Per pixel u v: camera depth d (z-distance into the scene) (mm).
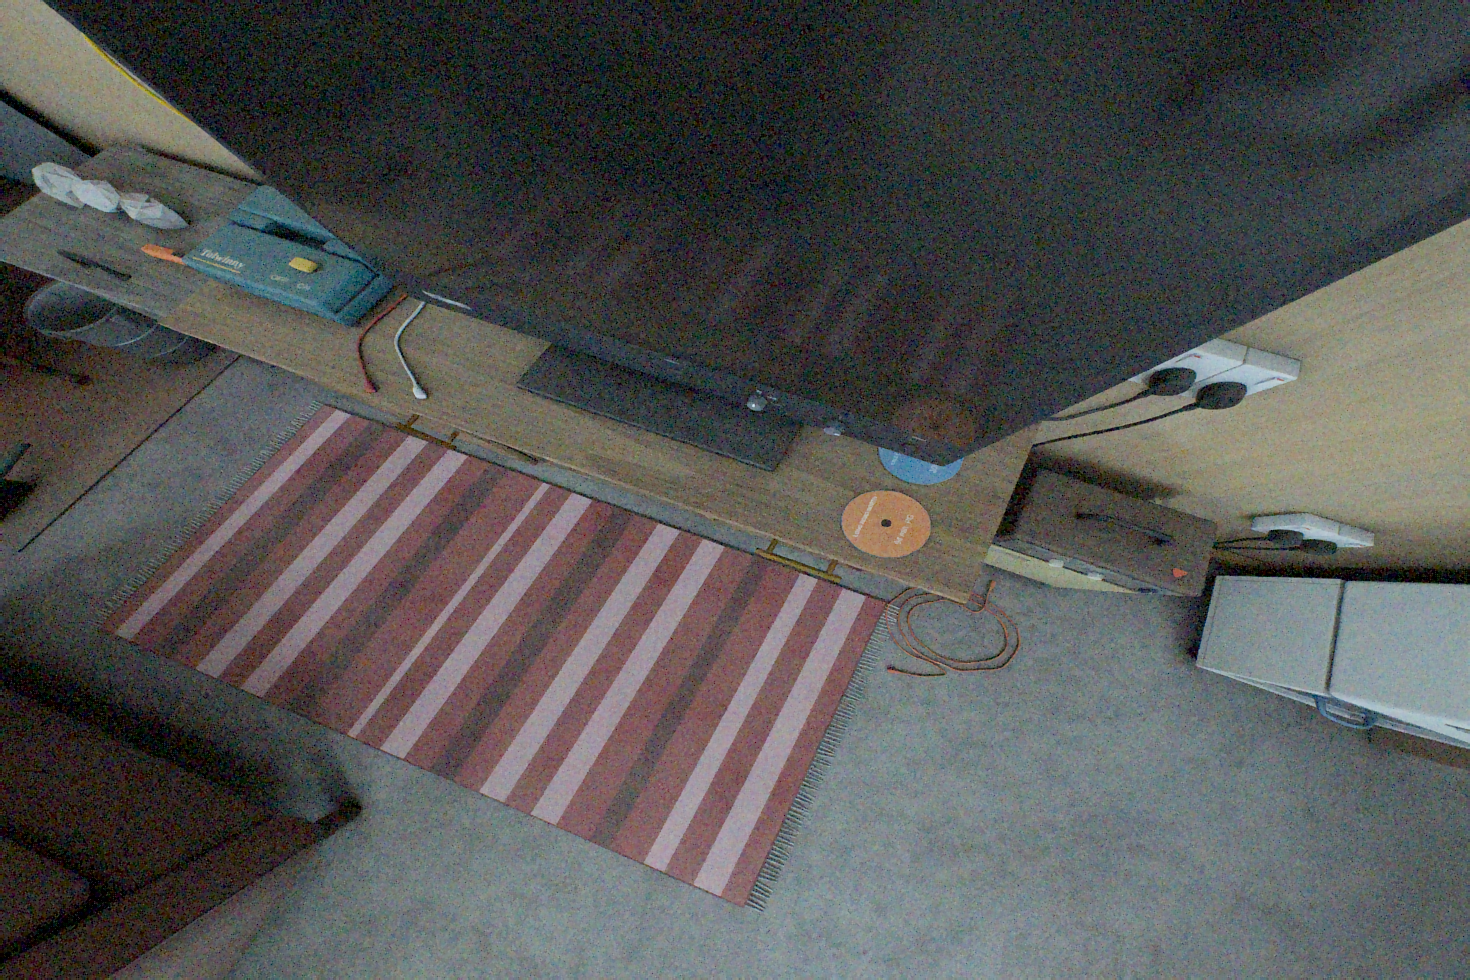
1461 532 609
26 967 457
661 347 429
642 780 864
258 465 1065
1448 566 704
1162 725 910
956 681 932
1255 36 113
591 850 832
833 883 820
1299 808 866
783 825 848
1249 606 871
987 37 131
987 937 798
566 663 930
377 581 979
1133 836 848
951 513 520
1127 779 879
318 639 939
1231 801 869
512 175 262
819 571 574
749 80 165
